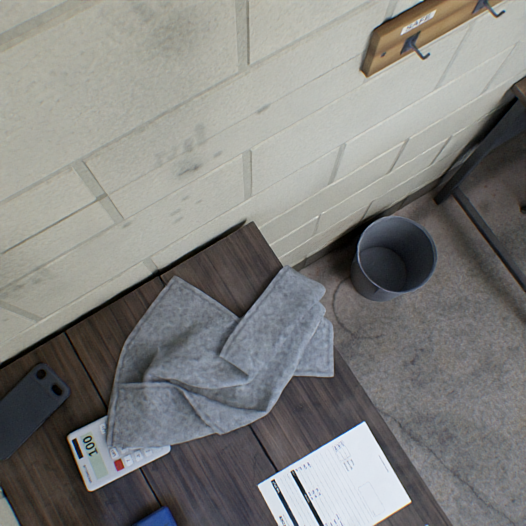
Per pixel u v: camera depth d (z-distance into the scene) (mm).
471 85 1178
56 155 563
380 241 1985
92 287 956
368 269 2014
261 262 1070
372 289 1815
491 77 1210
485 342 1964
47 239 711
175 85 573
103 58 478
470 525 1823
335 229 1711
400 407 1907
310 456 988
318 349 1030
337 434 999
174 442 971
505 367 1944
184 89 589
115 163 641
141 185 725
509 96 1465
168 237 952
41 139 527
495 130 1552
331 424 1002
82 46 452
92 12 427
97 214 729
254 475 980
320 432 999
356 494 975
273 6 552
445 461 1868
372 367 1937
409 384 1925
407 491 978
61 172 602
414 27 730
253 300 1053
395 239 1943
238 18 542
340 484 978
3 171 537
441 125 1328
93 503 965
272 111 752
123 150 626
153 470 979
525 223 2069
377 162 1294
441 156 1646
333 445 993
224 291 1056
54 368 1017
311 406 1009
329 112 868
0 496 962
